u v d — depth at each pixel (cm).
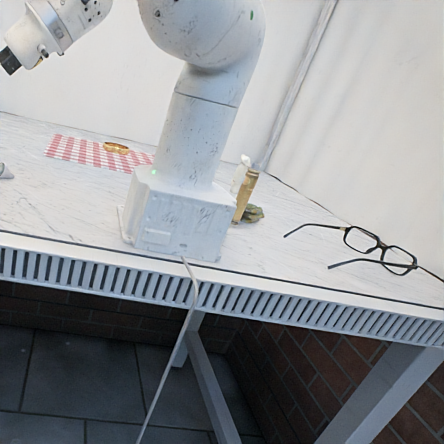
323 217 80.8
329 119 94.8
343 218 82.6
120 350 161.8
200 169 43.7
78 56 104.1
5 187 53.1
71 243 42.2
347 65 91.2
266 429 136.5
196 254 45.1
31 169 64.0
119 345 164.6
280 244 57.8
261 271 46.7
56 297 154.8
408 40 74.9
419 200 66.8
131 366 154.5
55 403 129.6
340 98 92.0
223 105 40.4
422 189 66.8
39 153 75.3
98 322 162.6
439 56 66.6
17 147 75.6
